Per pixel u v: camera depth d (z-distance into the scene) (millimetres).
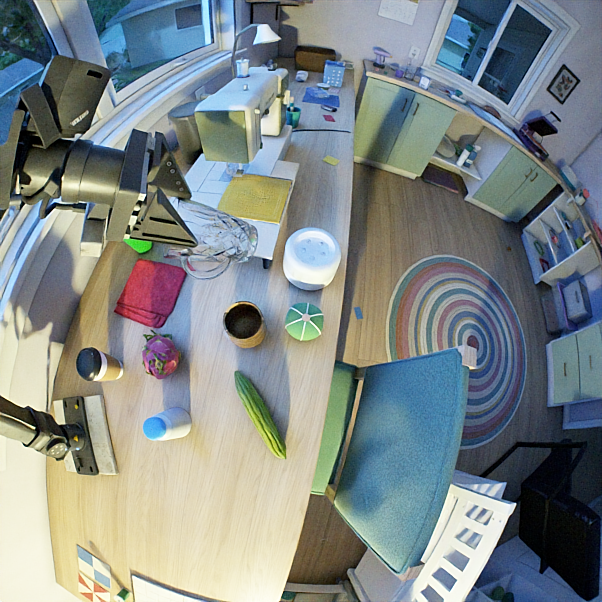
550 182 1096
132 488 333
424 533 212
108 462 336
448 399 307
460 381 304
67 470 302
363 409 554
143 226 198
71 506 269
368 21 867
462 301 1401
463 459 1019
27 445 171
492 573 440
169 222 205
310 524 883
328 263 456
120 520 292
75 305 462
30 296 301
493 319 1371
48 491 264
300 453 399
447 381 323
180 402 417
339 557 795
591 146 666
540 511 411
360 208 1626
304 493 369
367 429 500
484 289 1461
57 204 161
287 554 310
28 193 101
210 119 349
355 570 722
